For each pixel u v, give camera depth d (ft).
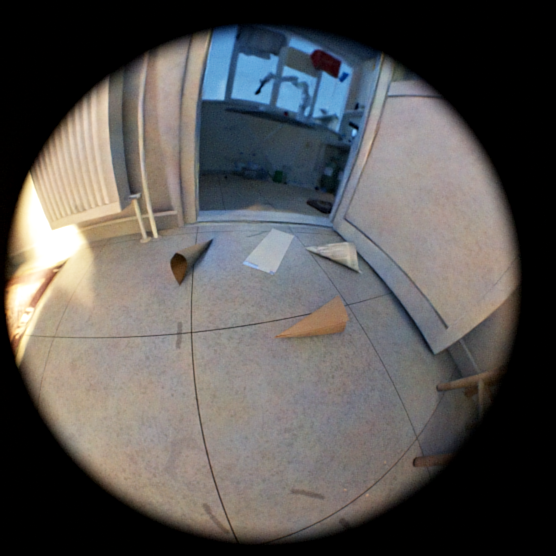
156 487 0.279
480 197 0.457
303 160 6.462
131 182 1.328
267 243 2.010
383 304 1.575
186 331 1.023
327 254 1.949
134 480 0.258
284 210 3.169
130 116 0.755
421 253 1.288
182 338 0.979
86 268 1.180
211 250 1.736
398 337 1.251
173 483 0.333
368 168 1.756
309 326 1.086
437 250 1.080
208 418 0.663
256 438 0.625
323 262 1.943
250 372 0.910
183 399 0.706
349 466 0.485
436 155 0.745
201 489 0.350
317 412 0.762
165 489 0.289
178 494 0.290
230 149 5.376
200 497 0.310
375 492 0.299
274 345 1.071
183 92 0.832
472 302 0.701
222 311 1.201
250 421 0.693
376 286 1.805
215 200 3.059
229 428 0.645
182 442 0.527
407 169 1.178
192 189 1.796
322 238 2.475
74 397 0.415
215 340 1.023
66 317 0.744
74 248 1.361
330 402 0.811
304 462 0.530
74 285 0.984
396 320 1.420
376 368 1.002
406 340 1.231
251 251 1.838
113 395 0.567
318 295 1.500
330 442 0.617
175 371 0.812
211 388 0.793
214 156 5.418
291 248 2.042
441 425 0.522
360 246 2.217
